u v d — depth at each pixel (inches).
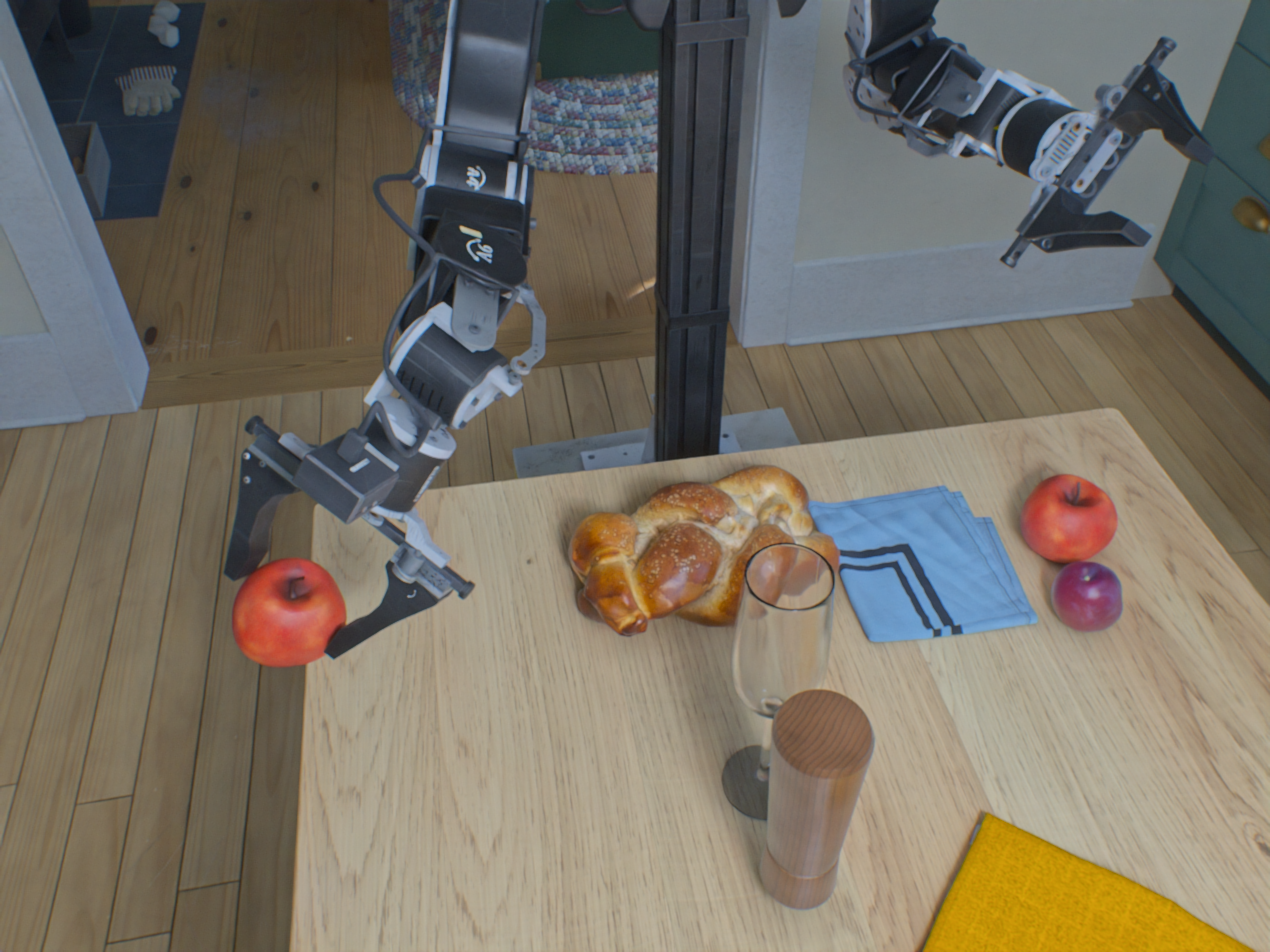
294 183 114.34
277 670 71.03
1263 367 85.35
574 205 111.56
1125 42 83.40
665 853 30.22
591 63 129.67
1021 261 93.99
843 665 34.65
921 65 39.42
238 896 60.62
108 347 84.64
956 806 31.26
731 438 58.01
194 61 134.16
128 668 71.22
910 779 31.84
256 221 109.14
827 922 28.91
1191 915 28.49
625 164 117.08
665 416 48.73
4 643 72.70
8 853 62.51
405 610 28.90
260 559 30.28
